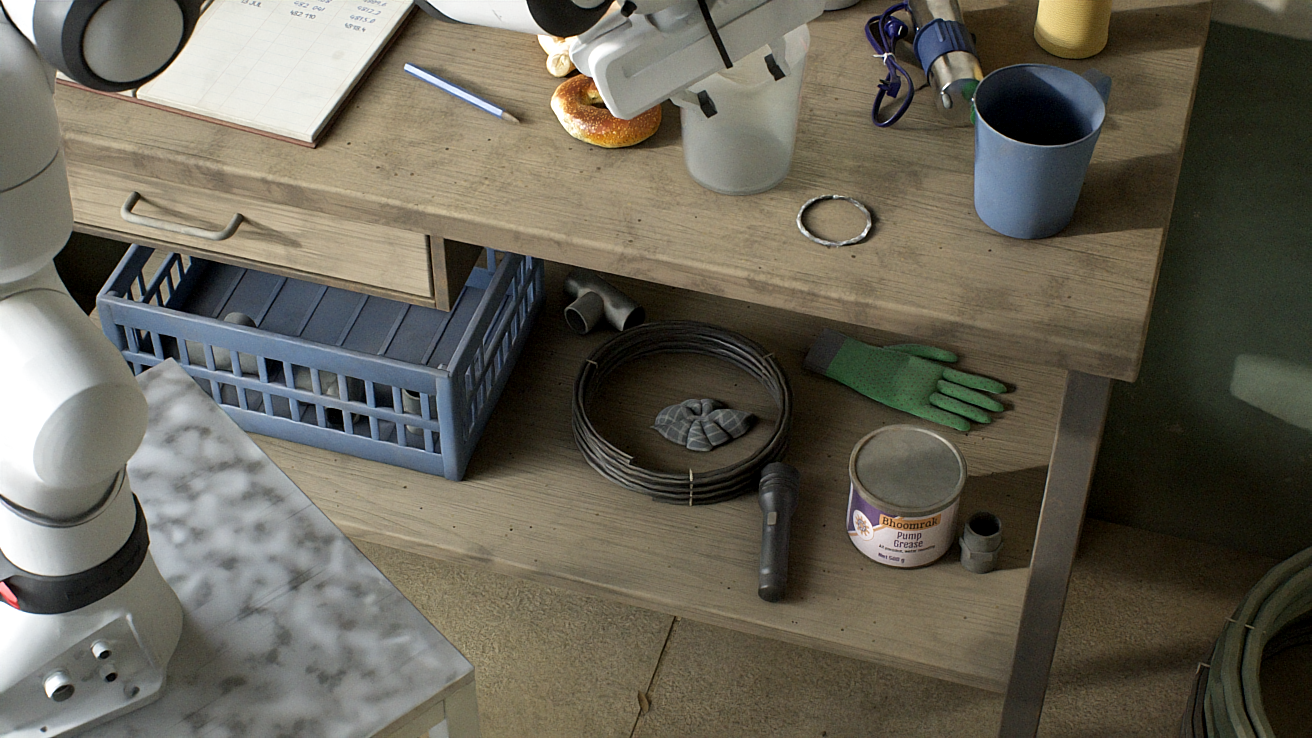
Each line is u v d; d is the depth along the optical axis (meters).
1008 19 2.245
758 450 2.487
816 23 2.240
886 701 2.698
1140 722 2.675
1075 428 2.032
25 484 1.643
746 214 2.041
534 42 2.218
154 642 1.834
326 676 1.857
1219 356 2.642
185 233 2.157
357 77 2.165
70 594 1.760
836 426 2.571
